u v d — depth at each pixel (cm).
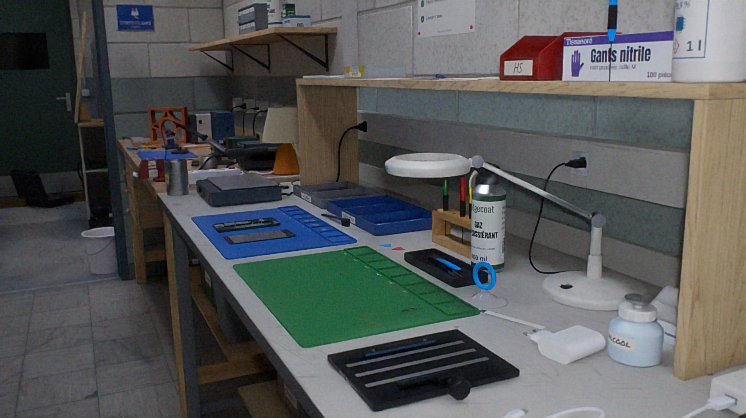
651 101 115.4
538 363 86.6
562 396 77.7
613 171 117.8
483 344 92.9
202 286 330.2
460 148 164.1
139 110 405.7
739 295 82.2
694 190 76.6
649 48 87.6
